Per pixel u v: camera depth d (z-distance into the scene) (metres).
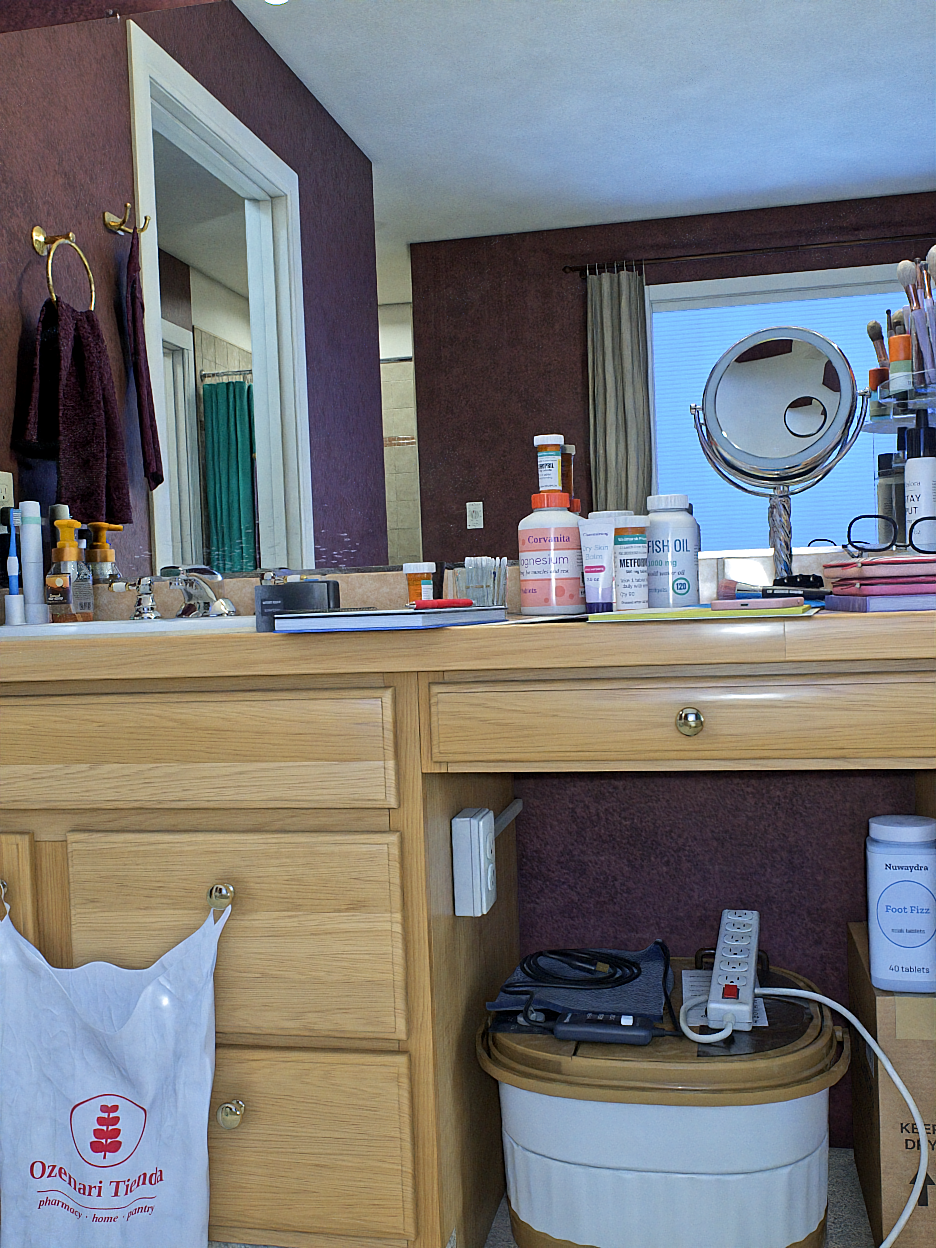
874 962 1.483
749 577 1.811
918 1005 1.450
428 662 1.313
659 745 1.283
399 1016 1.357
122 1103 1.401
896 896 1.464
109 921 1.422
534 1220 1.445
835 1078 1.382
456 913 1.485
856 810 1.806
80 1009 1.424
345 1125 1.373
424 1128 1.374
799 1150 1.388
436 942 1.400
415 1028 1.371
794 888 1.829
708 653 1.252
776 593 1.564
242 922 1.388
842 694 1.244
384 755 1.347
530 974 1.627
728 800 1.843
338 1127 1.374
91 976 1.416
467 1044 1.537
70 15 2.008
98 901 1.424
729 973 1.532
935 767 1.246
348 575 1.938
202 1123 1.363
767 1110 1.365
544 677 1.325
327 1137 1.378
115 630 1.483
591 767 1.318
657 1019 1.487
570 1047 1.419
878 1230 1.511
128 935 1.418
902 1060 1.457
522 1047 1.427
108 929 1.423
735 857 1.845
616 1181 1.389
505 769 1.338
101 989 1.416
